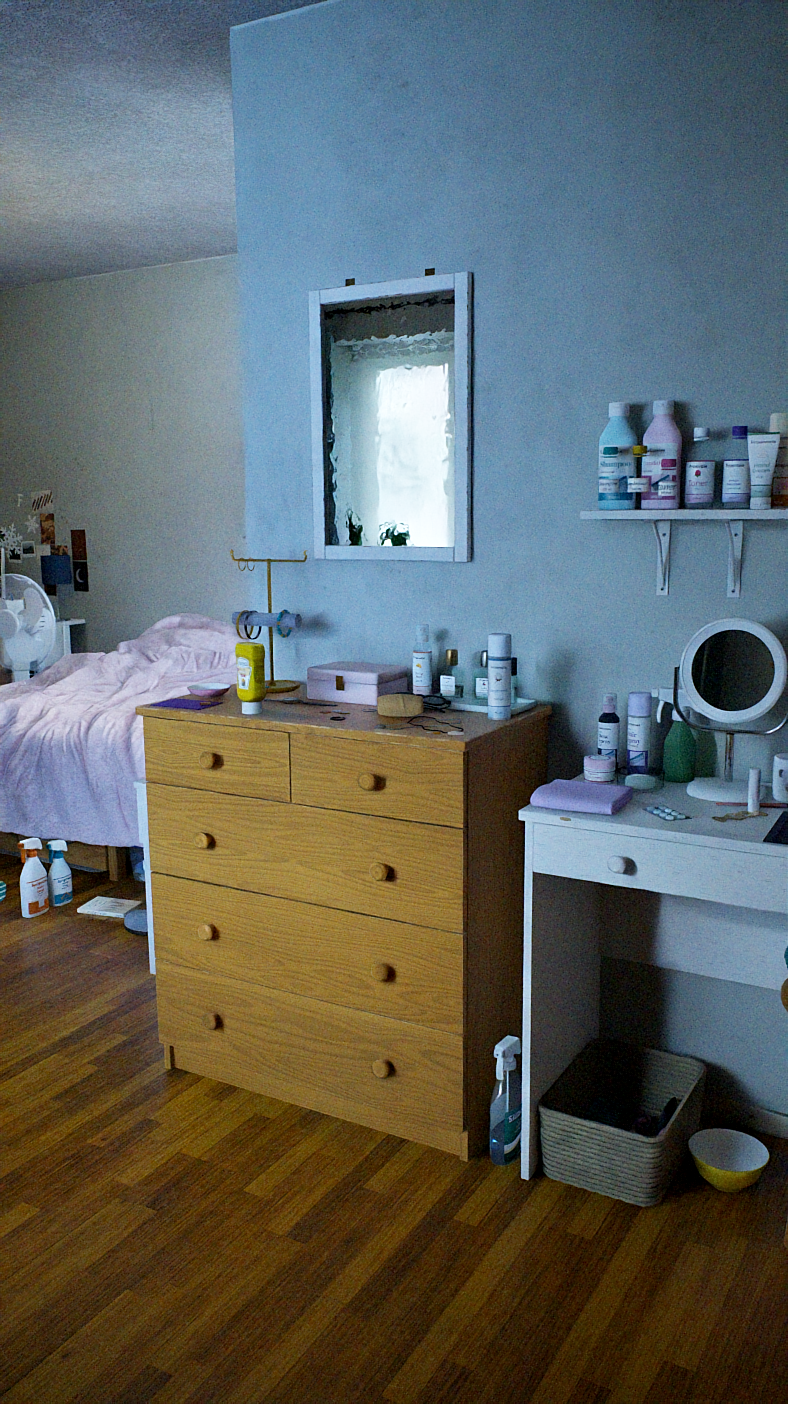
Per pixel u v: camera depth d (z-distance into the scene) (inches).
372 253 97.57
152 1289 74.71
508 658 88.35
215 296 196.36
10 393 224.90
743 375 83.89
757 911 88.26
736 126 81.36
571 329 89.86
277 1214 82.42
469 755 82.81
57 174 145.36
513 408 93.39
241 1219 81.89
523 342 92.04
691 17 81.69
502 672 88.32
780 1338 69.70
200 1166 88.50
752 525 85.31
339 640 105.79
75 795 152.16
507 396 93.49
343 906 89.80
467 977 85.87
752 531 85.38
